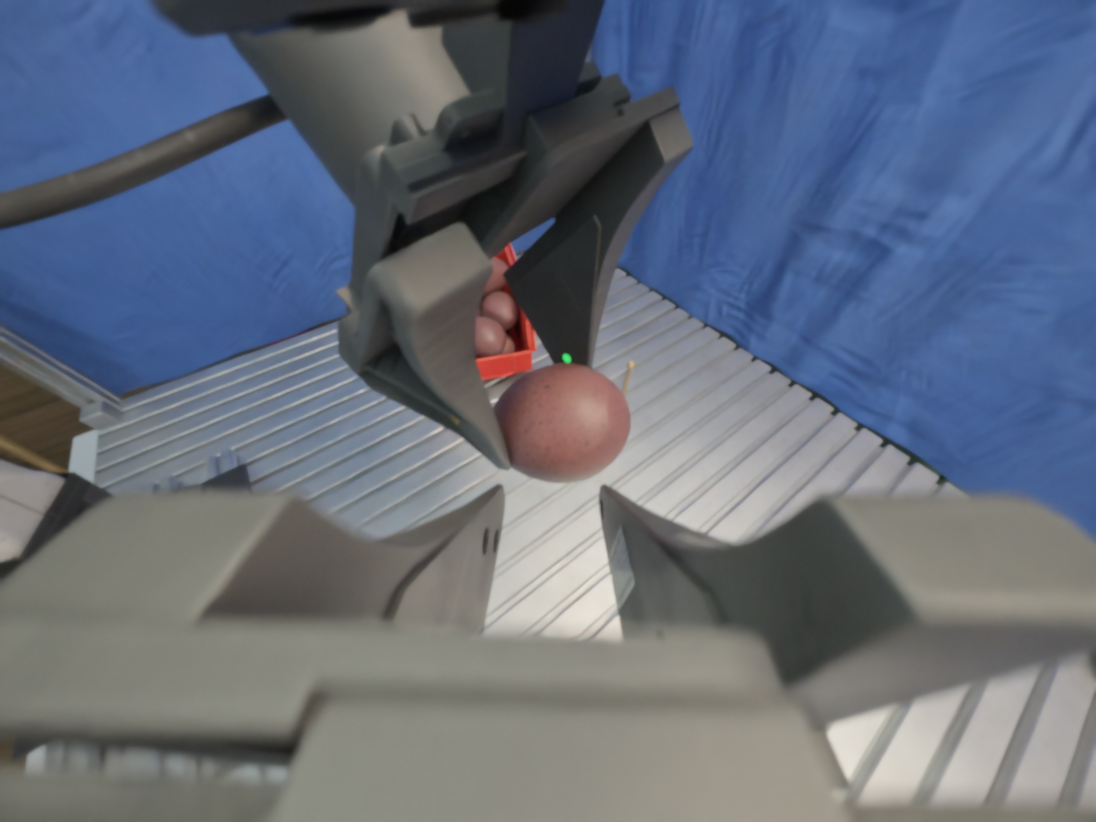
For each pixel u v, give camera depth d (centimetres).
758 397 54.4
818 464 48.5
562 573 38.9
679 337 63.0
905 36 32.6
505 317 51.1
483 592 10.8
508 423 15.0
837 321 47.6
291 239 54.1
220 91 40.7
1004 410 39.0
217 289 52.8
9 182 36.7
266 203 49.6
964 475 44.2
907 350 43.1
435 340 7.6
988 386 39.1
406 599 5.4
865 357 47.4
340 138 8.8
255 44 8.4
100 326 48.0
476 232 11.0
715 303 62.0
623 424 14.4
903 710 32.0
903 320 42.3
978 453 42.3
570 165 8.3
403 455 48.1
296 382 56.5
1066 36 26.5
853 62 36.1
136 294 48.1
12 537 22.0
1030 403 37.1
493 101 6.7
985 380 39.0
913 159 35.6
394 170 6.3
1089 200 28.8
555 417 13.7
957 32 30.1
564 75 7.3
